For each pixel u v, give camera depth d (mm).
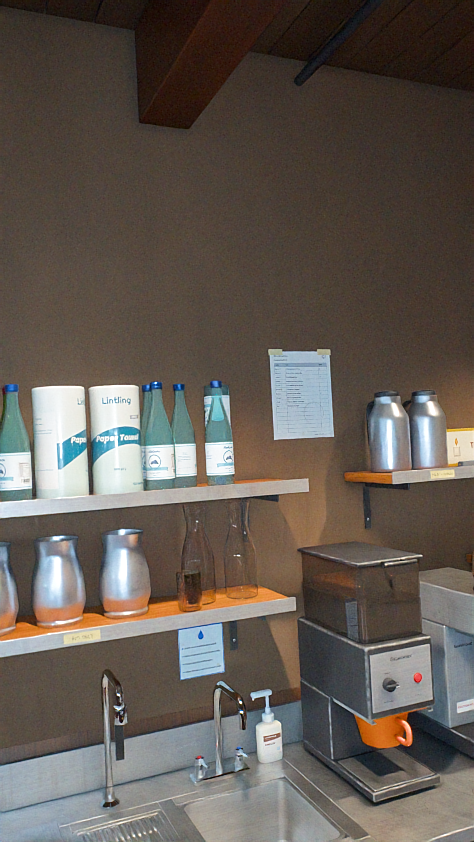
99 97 2065
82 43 2053
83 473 1772
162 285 2114
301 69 2335
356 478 2260
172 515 2094
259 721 2157
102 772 1967
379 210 2430
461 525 2506
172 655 2075
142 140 2110
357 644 1839
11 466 1702
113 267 2059
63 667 1953
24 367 1949
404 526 2411
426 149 2521
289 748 2155
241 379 2200
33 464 1946
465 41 2269
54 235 1997
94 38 2068
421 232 2496
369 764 1942
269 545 2212
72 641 1700
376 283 2412
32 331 1961
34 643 1666
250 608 1884
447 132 2561
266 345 2239
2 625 1717
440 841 1645
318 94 2356
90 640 1717
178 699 2076
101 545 2008
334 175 2366
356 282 2381
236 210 2220
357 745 2011
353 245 2383
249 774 2001
